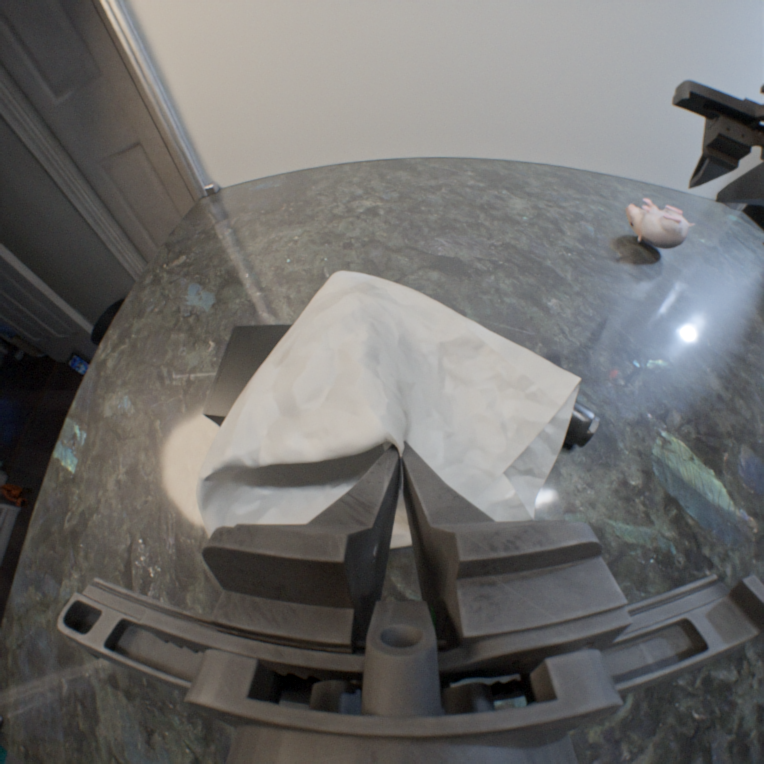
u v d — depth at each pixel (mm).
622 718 84
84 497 176
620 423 176
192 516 169
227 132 353
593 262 261
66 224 685
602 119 306
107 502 174
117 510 171
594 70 249
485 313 234
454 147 392
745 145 95
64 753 75
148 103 464
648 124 290
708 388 178
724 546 119
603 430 176
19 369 1349
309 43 254
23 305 812
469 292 247
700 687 81
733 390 173
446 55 268
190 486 180
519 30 227
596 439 174
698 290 235
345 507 75
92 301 1052
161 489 180
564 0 186
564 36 221
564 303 234
